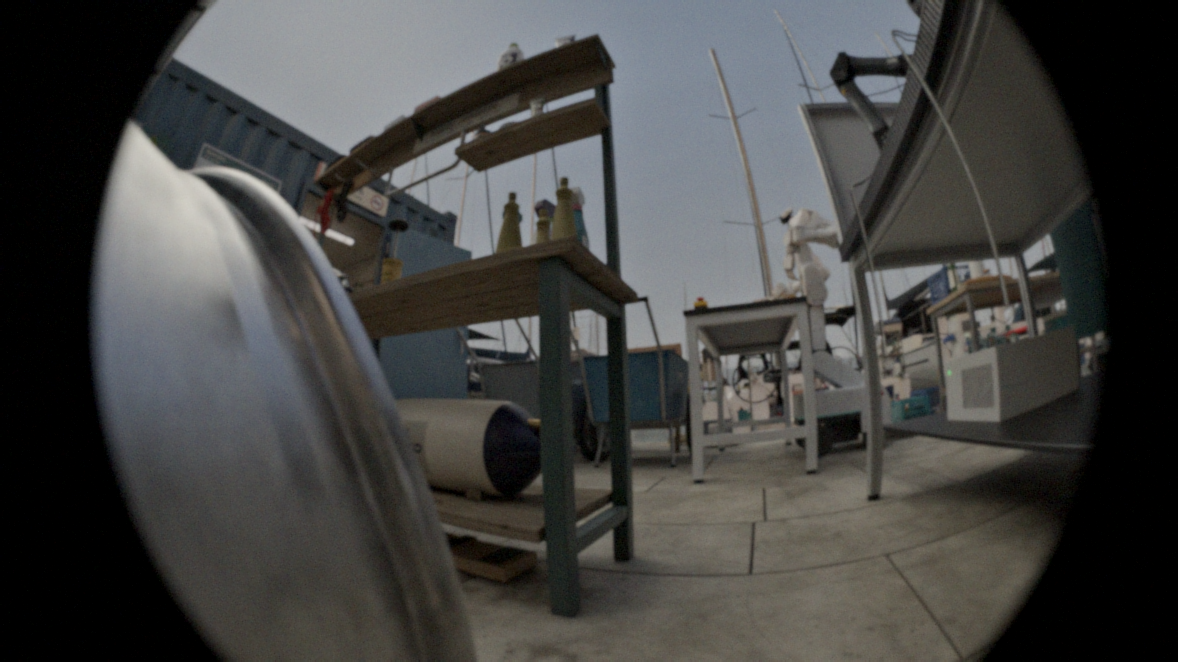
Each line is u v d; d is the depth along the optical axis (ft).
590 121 3.441
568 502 1.932
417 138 4.600
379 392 0.471
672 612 1.751
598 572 2.449
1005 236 2.580
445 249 12.746
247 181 0.488
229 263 0.320
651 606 1.855
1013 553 0.852
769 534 2.866
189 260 0.226
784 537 2.709
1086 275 1.536
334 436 0.396
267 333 0.340
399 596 0.375
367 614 0.285
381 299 2.815
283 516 0.239
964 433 1.613
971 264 5.851
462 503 2.380
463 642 0.401
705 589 2.006
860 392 6.198
